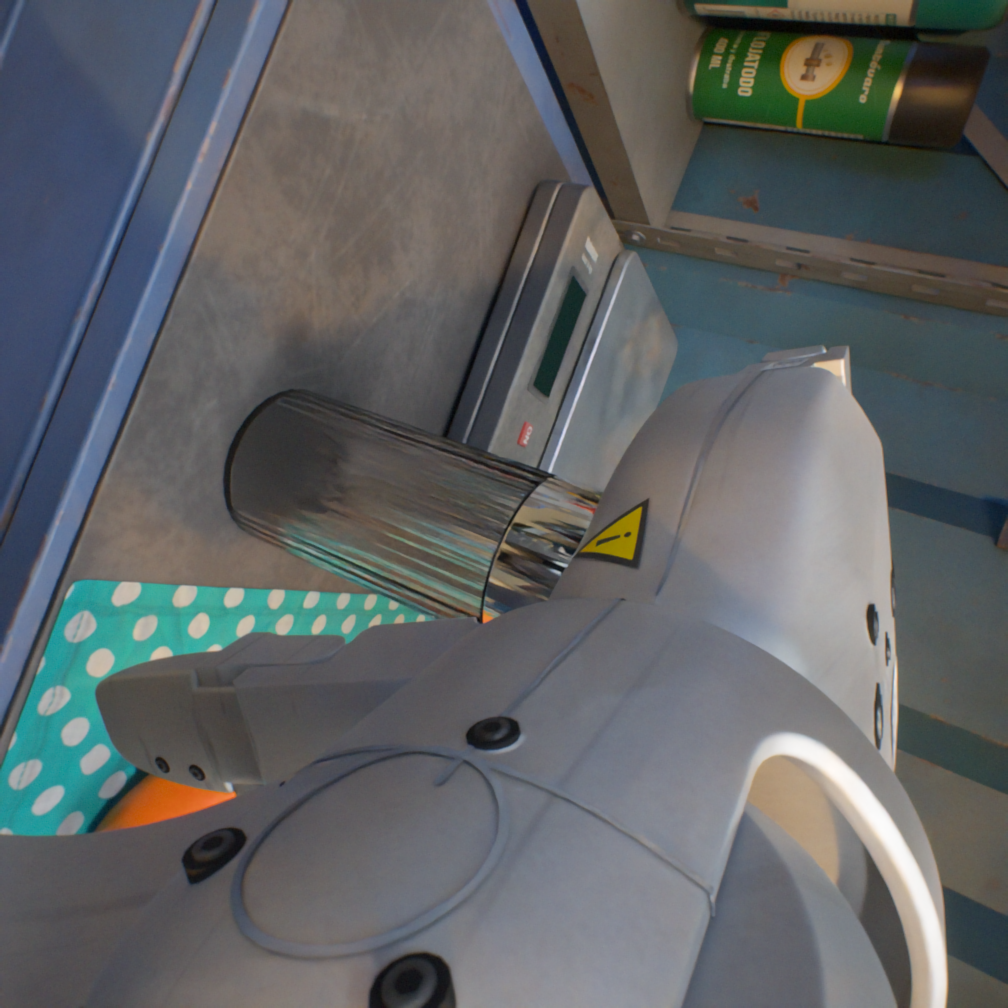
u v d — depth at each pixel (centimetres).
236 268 23.4
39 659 22.0
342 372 29.7
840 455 9.8
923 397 57.1
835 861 7.3
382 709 6.4
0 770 22.1
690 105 57.4
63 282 22.7
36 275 23.2
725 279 60.6
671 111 55.4
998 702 49.3
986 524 52.1
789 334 60.5
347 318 28.8
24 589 21.3
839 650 8.0
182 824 6.1
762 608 7.7
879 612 9.8
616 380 46.9
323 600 33.8
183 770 13.1
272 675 11.4
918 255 54.8
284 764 11.4
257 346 25.3
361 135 26.2
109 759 25.7
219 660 12.4
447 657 7.1
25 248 23.6
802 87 52.6
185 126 21.7
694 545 8.6
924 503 54.0
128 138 22.6
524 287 37.0
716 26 57.6
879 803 5.8
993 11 41.8
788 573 8.1
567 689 5.6
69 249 22.8
